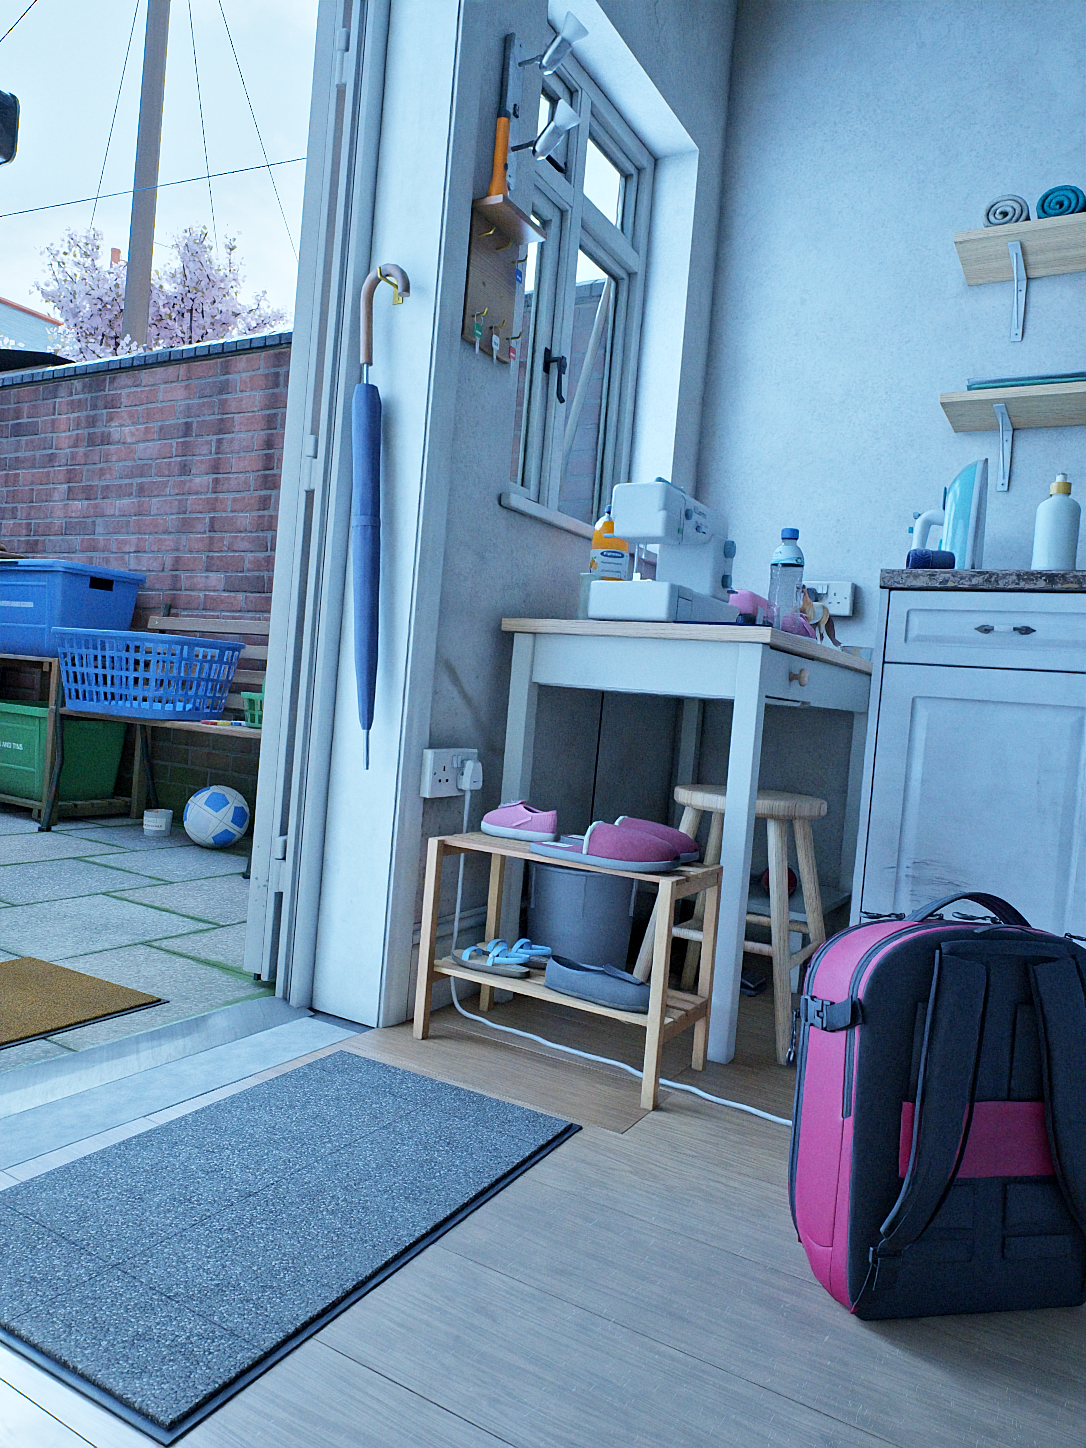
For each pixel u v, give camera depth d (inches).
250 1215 42.31
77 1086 54.12
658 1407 33.21
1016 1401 35.00
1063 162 91.46
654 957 57.71
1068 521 72.31
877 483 99.19
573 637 73.35
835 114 102.26
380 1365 34.13
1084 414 87.08
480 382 72.15
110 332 367.53
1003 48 94.30
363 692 66.47
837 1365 36.16
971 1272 39.50
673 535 73.01
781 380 104.45
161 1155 46.87
